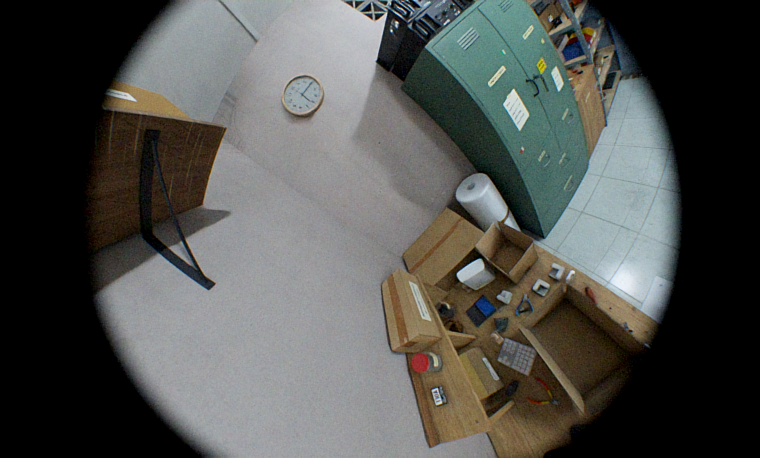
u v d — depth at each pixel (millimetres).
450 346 418
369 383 327
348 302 584
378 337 513
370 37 754
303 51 730
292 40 679
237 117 816
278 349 274
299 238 709
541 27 402
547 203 911
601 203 708
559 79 546
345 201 1192
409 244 1424
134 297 105
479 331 604
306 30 664
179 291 193
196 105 571
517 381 326
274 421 138
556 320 359
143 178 140
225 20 343
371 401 278
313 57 762
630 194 490
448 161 1183
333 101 912
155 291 148
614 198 610
